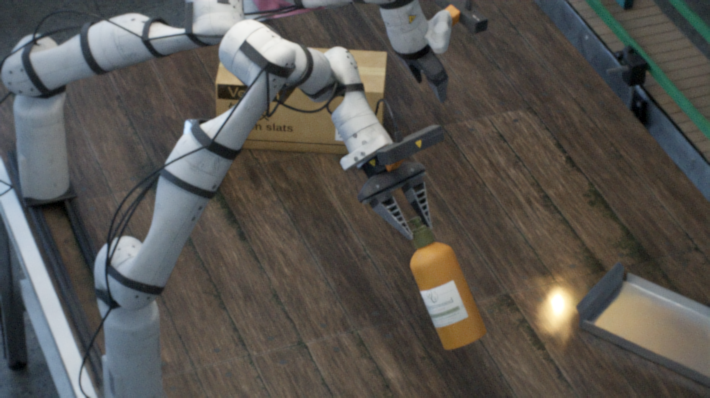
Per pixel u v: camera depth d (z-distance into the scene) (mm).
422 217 3277
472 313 3251
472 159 3919
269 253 3656
